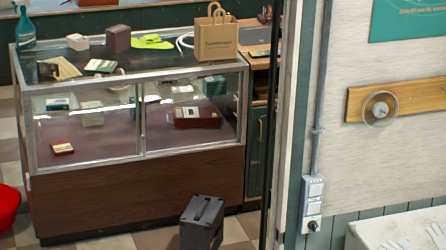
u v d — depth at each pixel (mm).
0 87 5965
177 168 4291
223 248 4310
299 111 2511
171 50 6319
